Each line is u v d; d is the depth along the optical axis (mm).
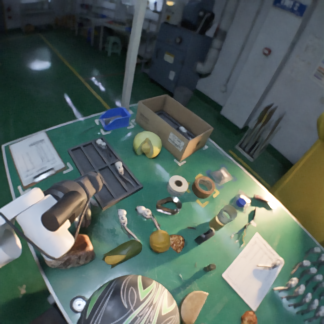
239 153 2511
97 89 2823
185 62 2646
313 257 723
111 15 4402
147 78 3520
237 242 725
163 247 575
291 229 828
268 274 635
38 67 3038
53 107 2275
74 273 510
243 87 2429
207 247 686
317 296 572
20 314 782
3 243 229
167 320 311
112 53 4252
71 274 505
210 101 3260
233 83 2779
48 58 3417
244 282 601
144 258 608
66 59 3508
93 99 2597
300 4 1359
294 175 1402
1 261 218
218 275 611
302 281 624
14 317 753
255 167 2387
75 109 2344
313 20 1492
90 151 878
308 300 529
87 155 837
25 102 2222
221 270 627
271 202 914
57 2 5249
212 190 837
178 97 2860
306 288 600
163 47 2764
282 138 2484
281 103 2305
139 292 348
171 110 1187
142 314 298
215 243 705
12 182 659
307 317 501
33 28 5102
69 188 344
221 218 673
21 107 2132
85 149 879
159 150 913
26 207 236
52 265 453
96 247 593
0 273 908
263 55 2011
